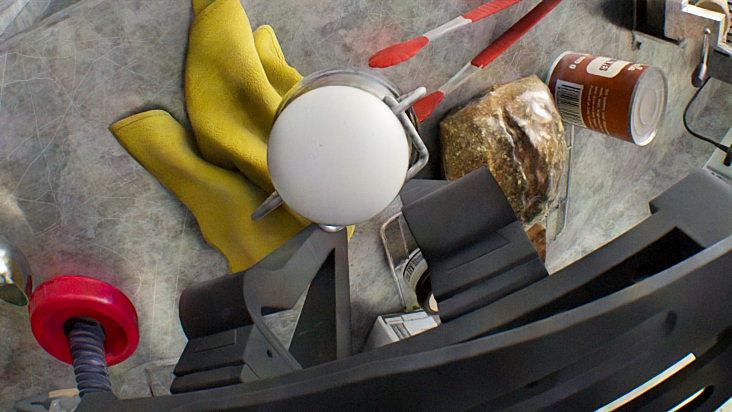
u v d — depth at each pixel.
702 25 0.490
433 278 0.079
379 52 0.387
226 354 0.079
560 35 0.516
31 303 0.282
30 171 0.270
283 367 0.087
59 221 0.291
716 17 0.474
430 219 0.087
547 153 0.415
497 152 0.405
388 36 0.394
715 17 0.475
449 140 0.422
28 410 0.283
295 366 0.092
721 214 0.054
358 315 0.497
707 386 0.051
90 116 0.286
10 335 0.281
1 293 0.253
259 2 0.328
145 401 0.071
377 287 0.495
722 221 0.052
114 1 0.274
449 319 0.068
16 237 0.272
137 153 0.309
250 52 0.305
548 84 0.518
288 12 0.342
